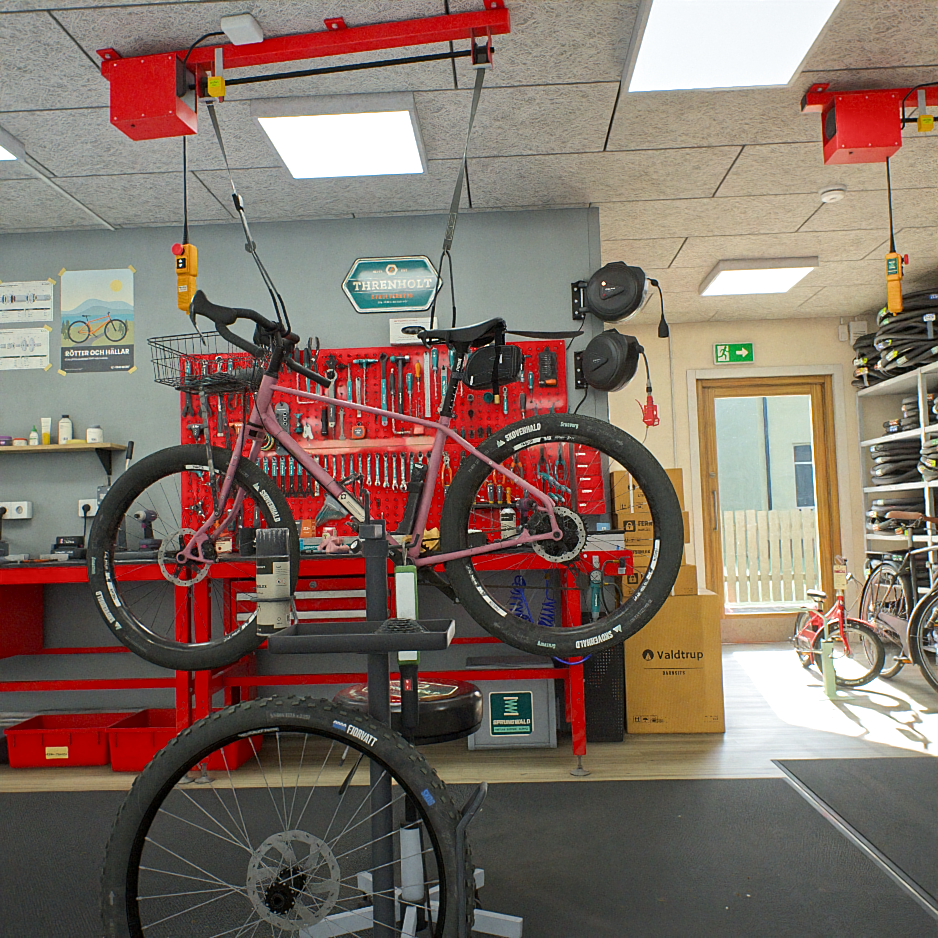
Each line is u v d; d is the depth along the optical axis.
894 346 6.260
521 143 3.645
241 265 4.464
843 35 2.898
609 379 4.074
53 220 4.364
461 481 2.591
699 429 7.052
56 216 4.311
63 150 3.578
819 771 3.424
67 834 2.964
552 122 3.463
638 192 4.231
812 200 4.411
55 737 3.865
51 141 3.494
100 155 3.636
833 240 5.066
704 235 4.905
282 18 2.704
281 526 2.680
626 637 2.495
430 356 4.376
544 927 2.175
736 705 4.701
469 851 1.554
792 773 3.411
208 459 2.691
